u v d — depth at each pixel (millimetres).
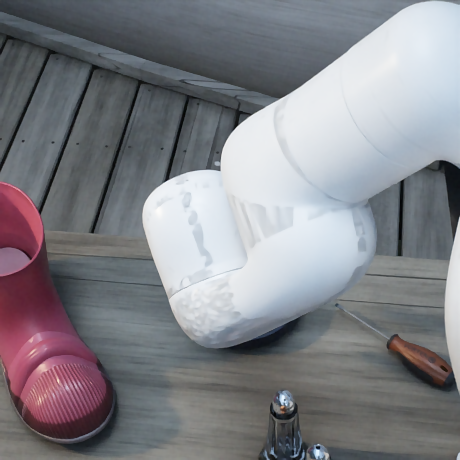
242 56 3068
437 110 483
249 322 606
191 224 632
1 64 2723
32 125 2541
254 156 570
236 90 2514
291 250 560
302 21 2802
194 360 985
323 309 1020
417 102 483
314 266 560
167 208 639
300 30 2836
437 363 937
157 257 649
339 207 562
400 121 494
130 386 969
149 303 1038
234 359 984
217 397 954
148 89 2616
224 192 641
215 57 3142
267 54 3003
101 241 1102
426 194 2298
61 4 3275
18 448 928
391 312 1012
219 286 613
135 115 2547
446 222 2235
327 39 2828
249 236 580
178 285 642
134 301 1041
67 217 2312
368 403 941
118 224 2287
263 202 567
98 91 2622
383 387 952
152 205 646
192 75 2565
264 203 567
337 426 925
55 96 2616
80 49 2676
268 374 969
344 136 518
